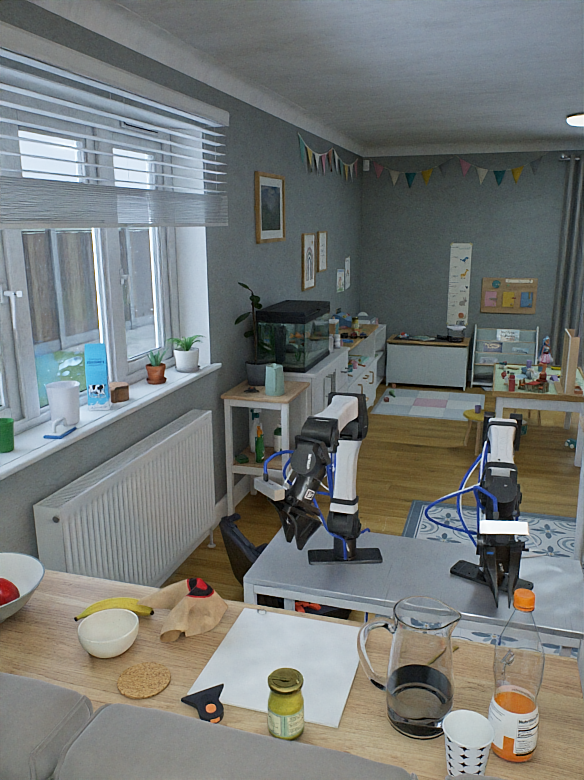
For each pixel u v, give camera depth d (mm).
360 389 5391
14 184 1873
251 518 3819
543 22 2576
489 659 1326
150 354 3025
